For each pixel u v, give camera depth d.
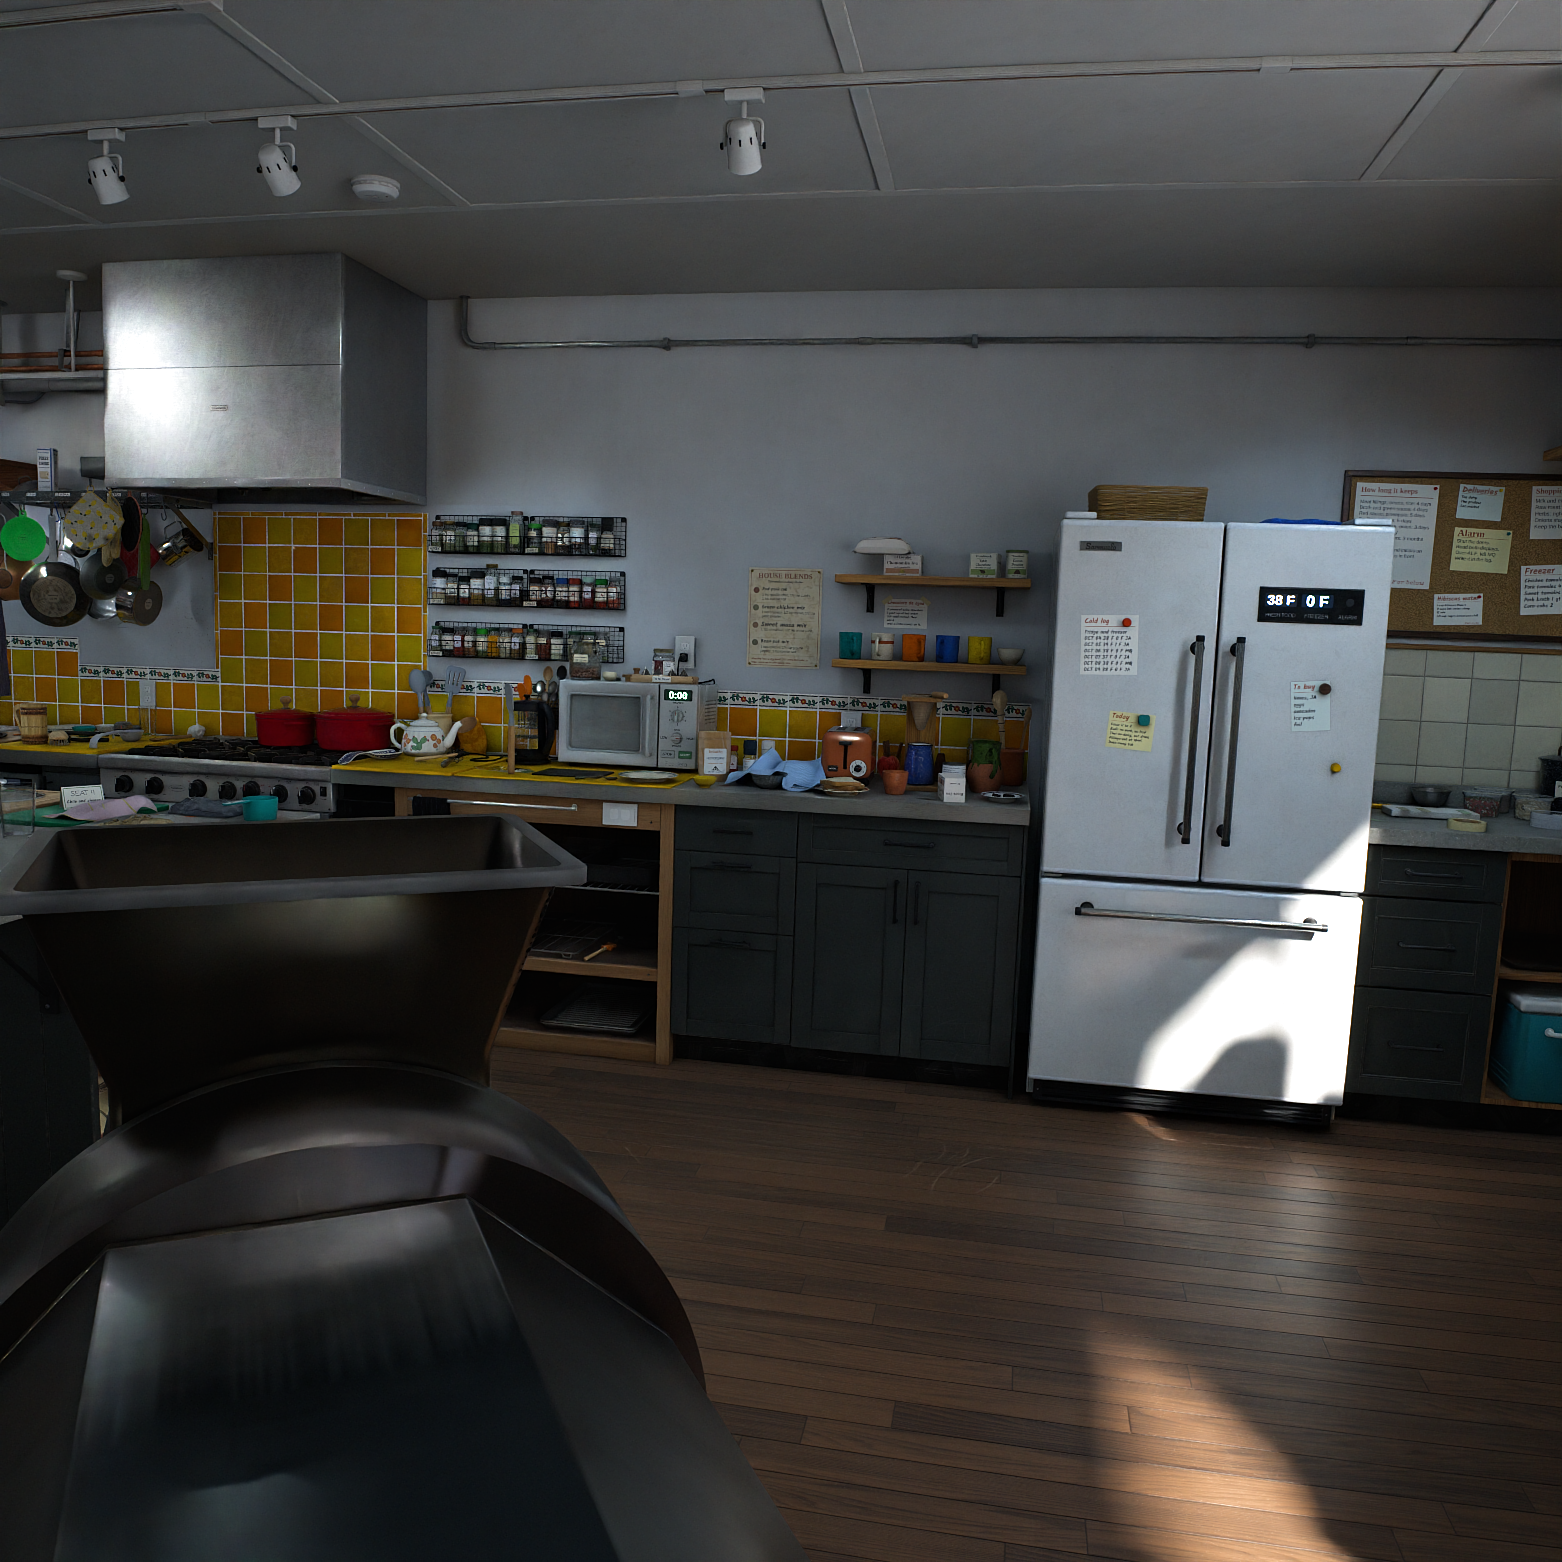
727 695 4.537
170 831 0.999
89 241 3.919
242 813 3.010
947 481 4.311
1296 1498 2.054
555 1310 0.691
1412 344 3.946
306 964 0.840
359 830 1.058
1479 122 2.681
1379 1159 3.451
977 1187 3.215
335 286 4.005
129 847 0.983
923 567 4.360
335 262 3.995
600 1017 4.280
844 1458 2.134
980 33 2.390
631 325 4.457
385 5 2.343
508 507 4.624
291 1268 0.669
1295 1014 3.553
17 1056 2.403
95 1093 2.387
